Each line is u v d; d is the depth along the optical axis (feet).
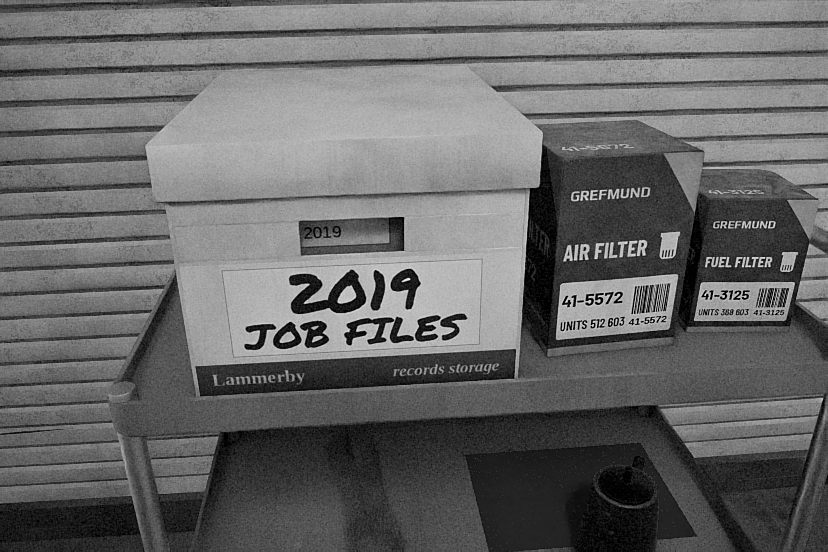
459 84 2.687
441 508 3.387
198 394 2.234
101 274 4.592
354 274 2.105
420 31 4.171
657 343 2.518
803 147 4.636
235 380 2.223
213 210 1.988
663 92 4.410
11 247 4.495
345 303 2.143
